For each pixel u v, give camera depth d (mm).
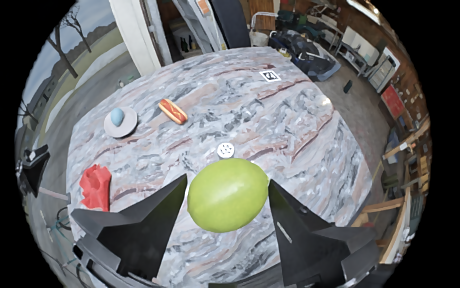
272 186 90
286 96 469
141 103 466
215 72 524
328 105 464
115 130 408
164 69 557
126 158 373
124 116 433
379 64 1268
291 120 423
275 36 1697
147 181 345
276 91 478
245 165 92
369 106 1611
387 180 827
